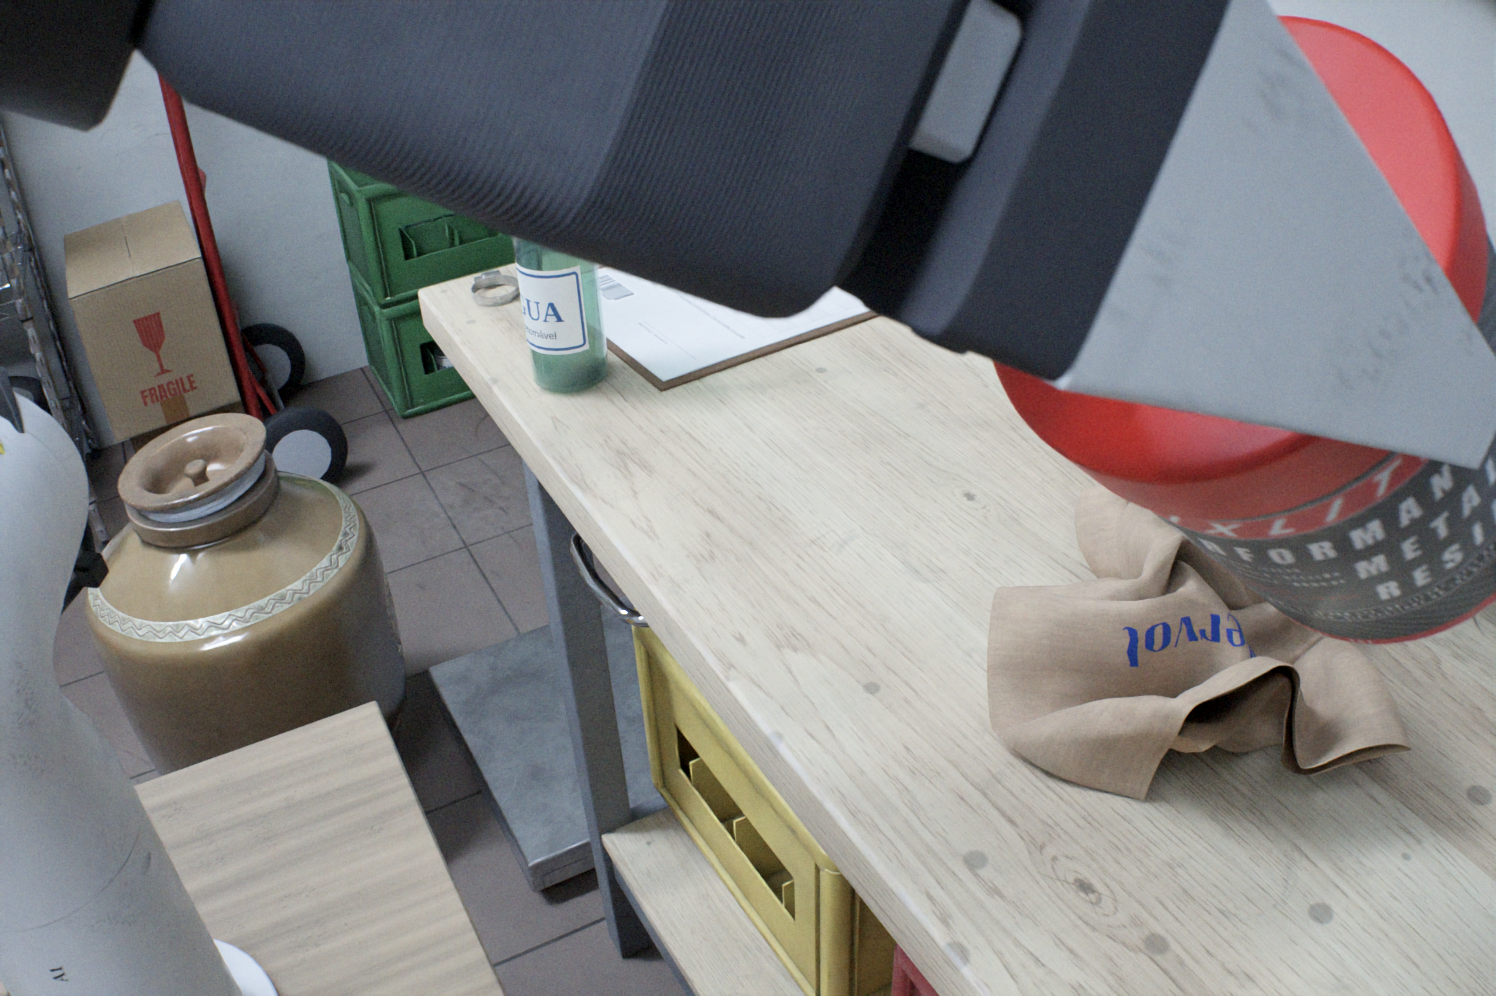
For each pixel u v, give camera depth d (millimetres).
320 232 2712
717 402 882
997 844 545
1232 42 78
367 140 68
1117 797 563
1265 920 497
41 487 427
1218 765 574
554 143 64
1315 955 479
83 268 2163
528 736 1769
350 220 2570
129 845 447
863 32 66
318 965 583
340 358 2885
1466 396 139
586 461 826
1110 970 485
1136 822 549
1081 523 691
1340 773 562
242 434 1520
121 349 2144
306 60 68
